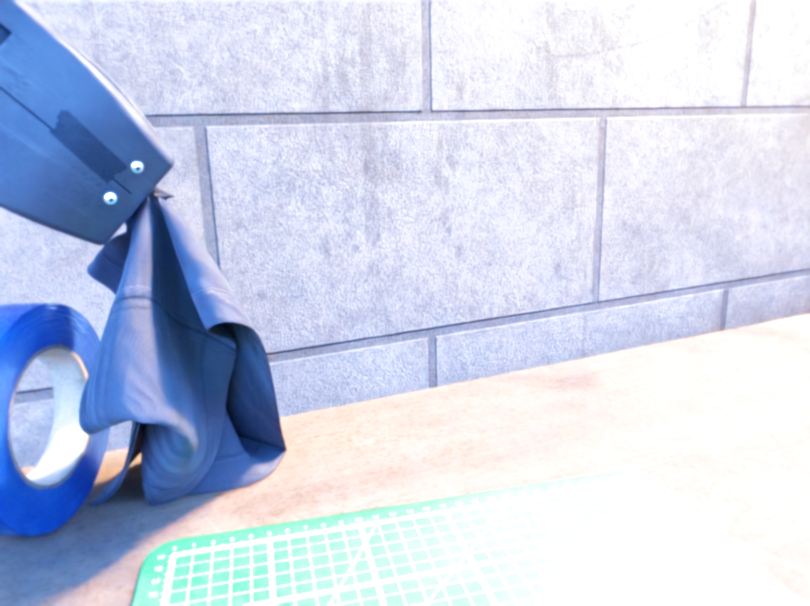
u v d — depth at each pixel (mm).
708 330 820
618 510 373
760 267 834
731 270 814
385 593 311
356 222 601
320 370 618
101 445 422
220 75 527
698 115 738
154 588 319
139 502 401
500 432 481
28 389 519
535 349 716
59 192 319
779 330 698
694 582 312
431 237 635
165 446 357
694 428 478
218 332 366
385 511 379
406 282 635
